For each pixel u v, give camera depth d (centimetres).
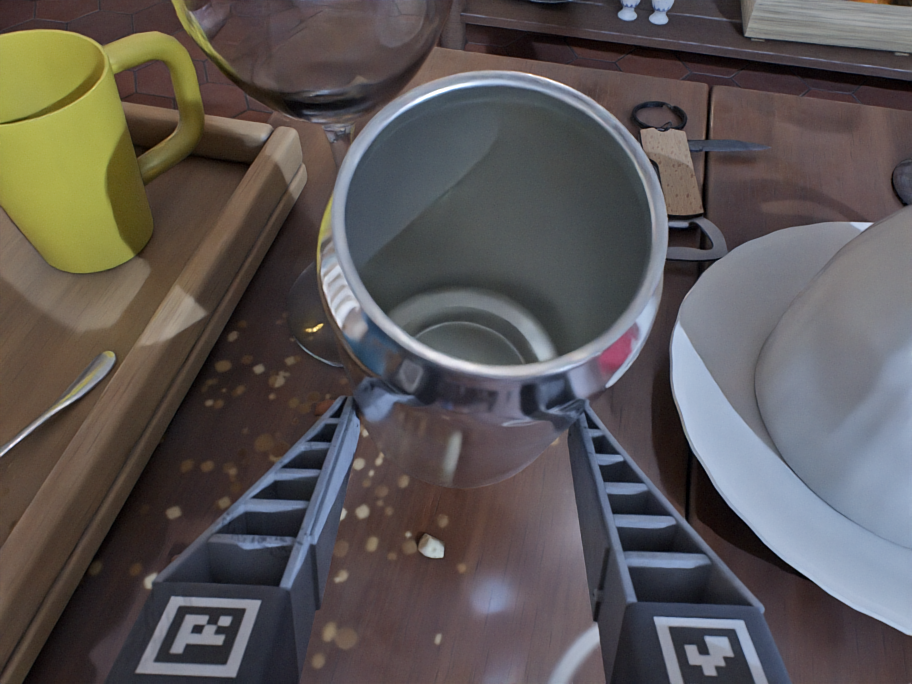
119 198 29.6
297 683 14.0
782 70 182.4
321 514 15.0
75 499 23.3
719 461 25.7
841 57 157.8
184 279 28.6
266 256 34.5
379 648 23.7
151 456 27.9
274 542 14.0
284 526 15.3
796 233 32.7
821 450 25.0
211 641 11.7
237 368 30.5
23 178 26.7
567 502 27.0
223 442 28.4
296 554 13.6
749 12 159.8
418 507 26.8
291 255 34.6
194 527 26.2
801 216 36.7
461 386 12.5
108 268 31.5
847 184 38.3
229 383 30.1
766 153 39.8
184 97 31.8
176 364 27.8
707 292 30.6
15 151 25.7
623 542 15.3
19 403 27.4
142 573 25.2
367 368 13.1
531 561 25.6
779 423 26.7
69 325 29.7
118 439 25.0
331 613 24.4
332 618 24.3
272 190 33.2
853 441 23.9
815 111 42.2
